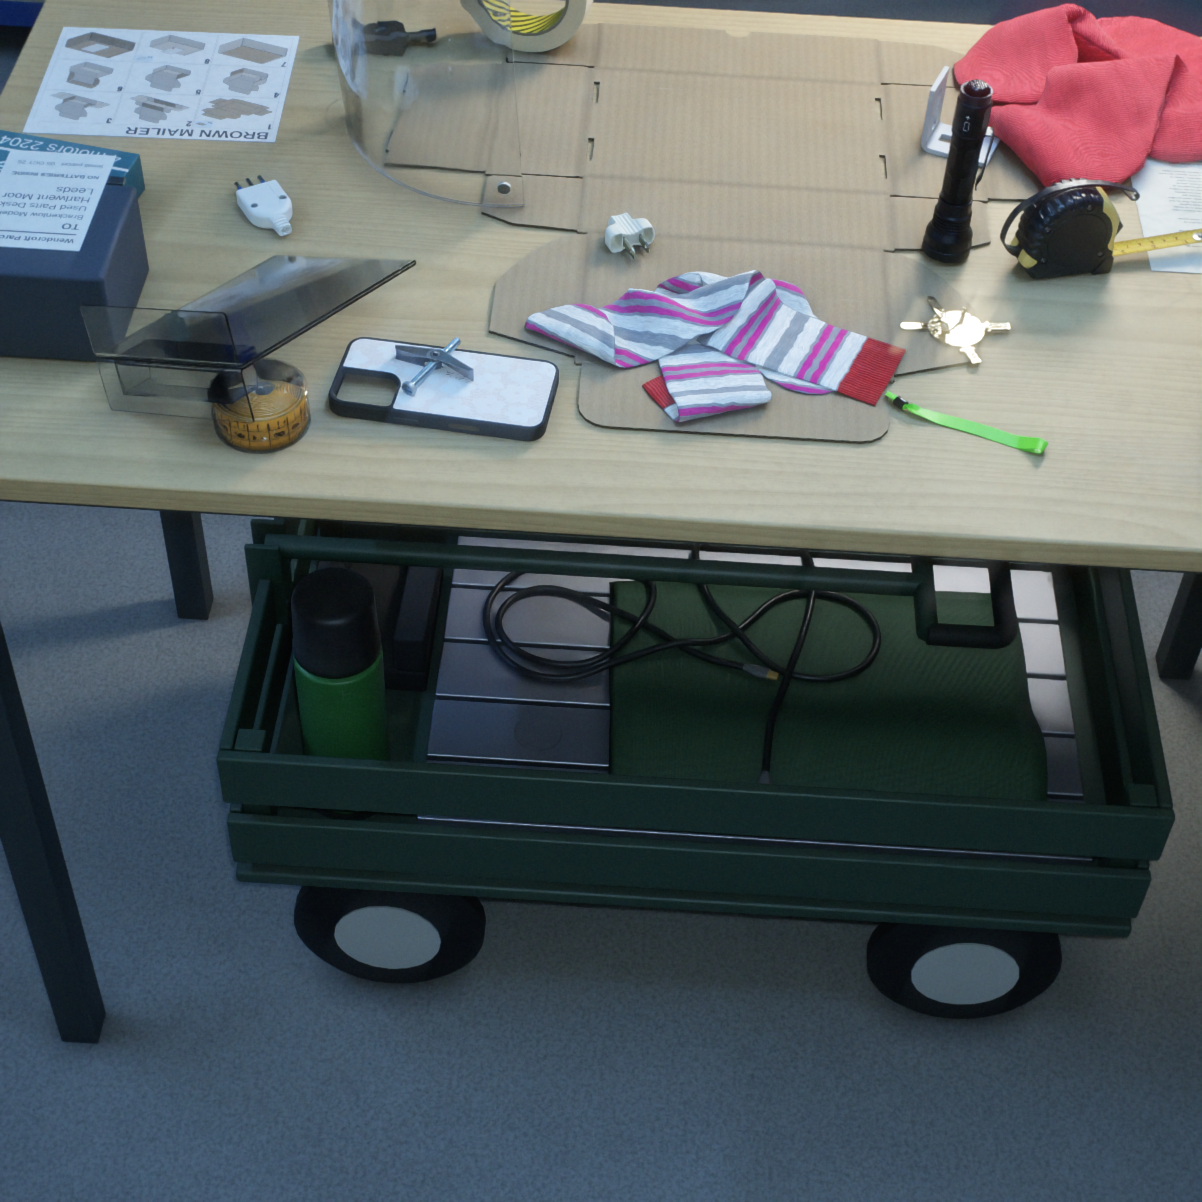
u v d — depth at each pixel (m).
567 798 1.681
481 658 1.908
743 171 1.582
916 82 1.681
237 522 2.377
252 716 1.760
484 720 1.855
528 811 1.697
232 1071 1.871
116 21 1.710
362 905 1.839
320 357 1.411
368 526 2.094
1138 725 1.753
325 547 1.798
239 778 1.685
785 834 1.702
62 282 1.347
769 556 2.017
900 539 1.313
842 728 1.808
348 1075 1.873
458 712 1.861
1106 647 1.908
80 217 1.388
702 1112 1.858
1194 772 2.162
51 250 1.362
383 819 1.831
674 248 1.508
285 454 1.340
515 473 1.334
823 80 1.679
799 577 1.793
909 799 1.664
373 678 1.707
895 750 1.791
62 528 2.360
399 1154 1.819
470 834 1.729
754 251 1.509
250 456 1.337
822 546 1.321
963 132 1.432
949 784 1.778
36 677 2.199
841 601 1.966
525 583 1.979
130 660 2.221
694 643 1.905
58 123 1.600
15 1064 1.869
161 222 1.514
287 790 1.693
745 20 1.746
